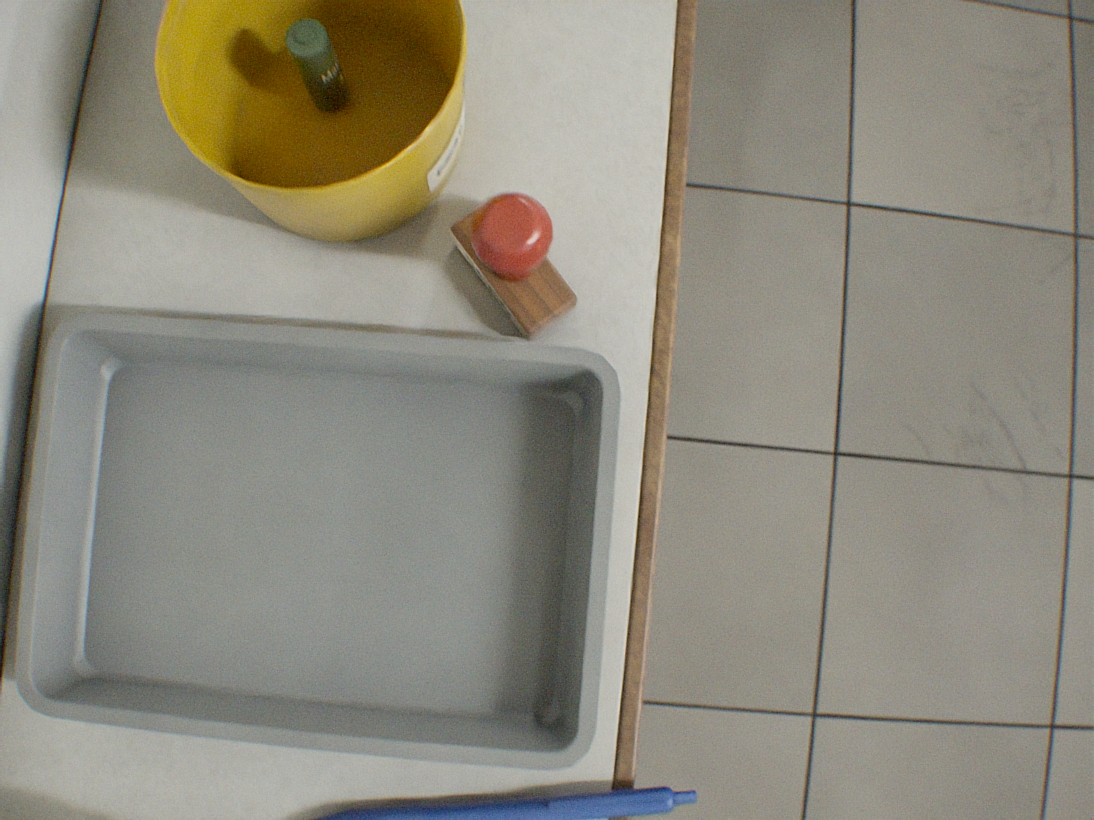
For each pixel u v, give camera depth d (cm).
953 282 138.9
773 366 137.5
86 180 38.7
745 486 135.9
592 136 39.0
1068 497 136.3
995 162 140.7
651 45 39.4
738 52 141.8
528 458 37.6
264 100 38.9
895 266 139.0
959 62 142.1
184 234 38.5
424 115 38.9
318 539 37.2
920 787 132.2
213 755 36.6
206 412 37.6
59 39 36.8
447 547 37.2
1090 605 134.7
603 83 39.2
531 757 33.8
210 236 38.5
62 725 36.7
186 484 37.4
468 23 39.4
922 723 133.1
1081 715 133.2
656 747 132.5
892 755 132.6
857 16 142.6
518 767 33.8
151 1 39.4
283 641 36.8
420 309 38.3
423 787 36.6
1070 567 135.2
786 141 140.6
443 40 36.6
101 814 36.4
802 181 140.0
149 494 37.3
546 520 37.4
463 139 38.9
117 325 35.1
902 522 135.6
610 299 38.4
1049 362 137.9
